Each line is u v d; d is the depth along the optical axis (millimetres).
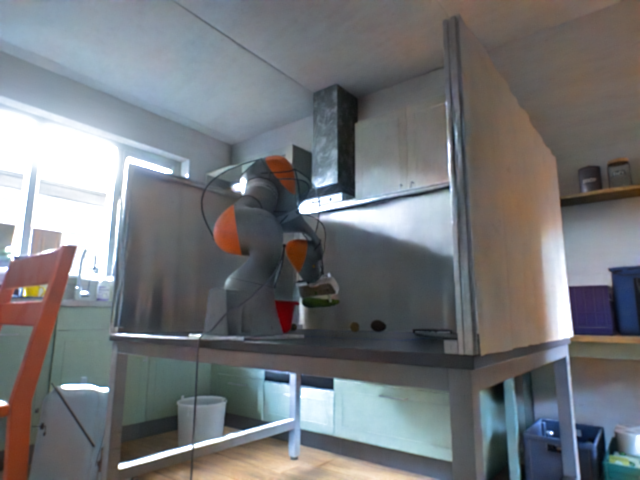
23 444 764
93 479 1837
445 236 2111
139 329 1850
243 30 2663
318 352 1058
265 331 1354
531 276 1216
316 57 2936
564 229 2417
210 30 2664
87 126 3303
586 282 2315
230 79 3214
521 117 1361
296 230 1846
